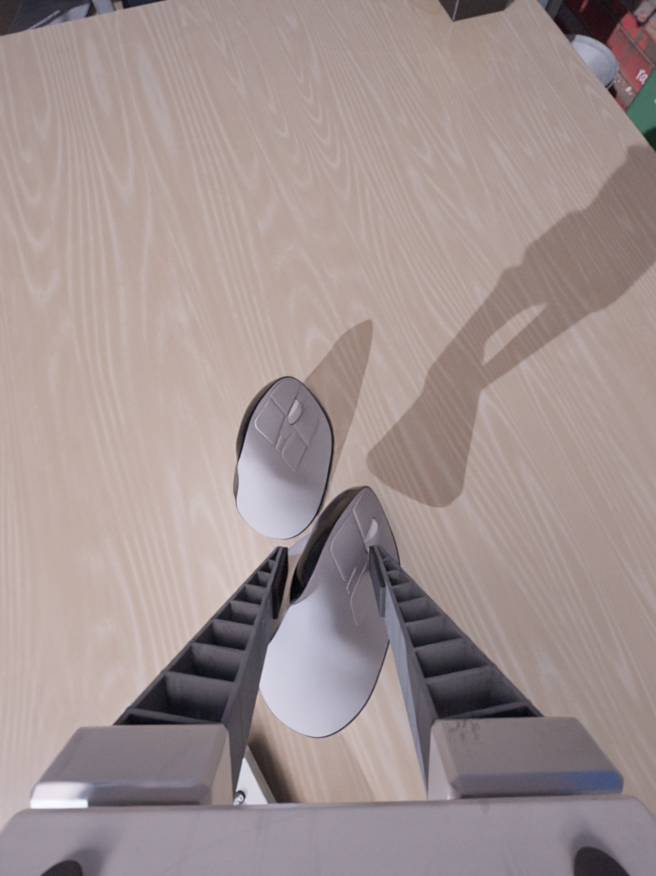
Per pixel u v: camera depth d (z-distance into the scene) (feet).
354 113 1.085
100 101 1.089
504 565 0.753
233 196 0.998
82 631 0.713
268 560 0.436
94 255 0.944
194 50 1.152
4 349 0.871
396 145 1.053
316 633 0.399
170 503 0.779
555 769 0.175
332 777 0.655
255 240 0.960
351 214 0.986
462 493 0.791
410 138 1.061
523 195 1.009
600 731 0.677
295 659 0.419
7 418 0.826
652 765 0.663
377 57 1.151
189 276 0.929
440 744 0.191
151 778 0.172
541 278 0.938
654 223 0.989
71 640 0.708
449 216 0.987
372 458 0.809
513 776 0.173
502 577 0.747
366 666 0.482
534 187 1.017
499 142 1.060
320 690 0.434
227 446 0.813
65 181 1.007
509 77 1.133
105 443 0.813
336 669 0.435
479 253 0.956
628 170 1.038
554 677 0.700
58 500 0.779
